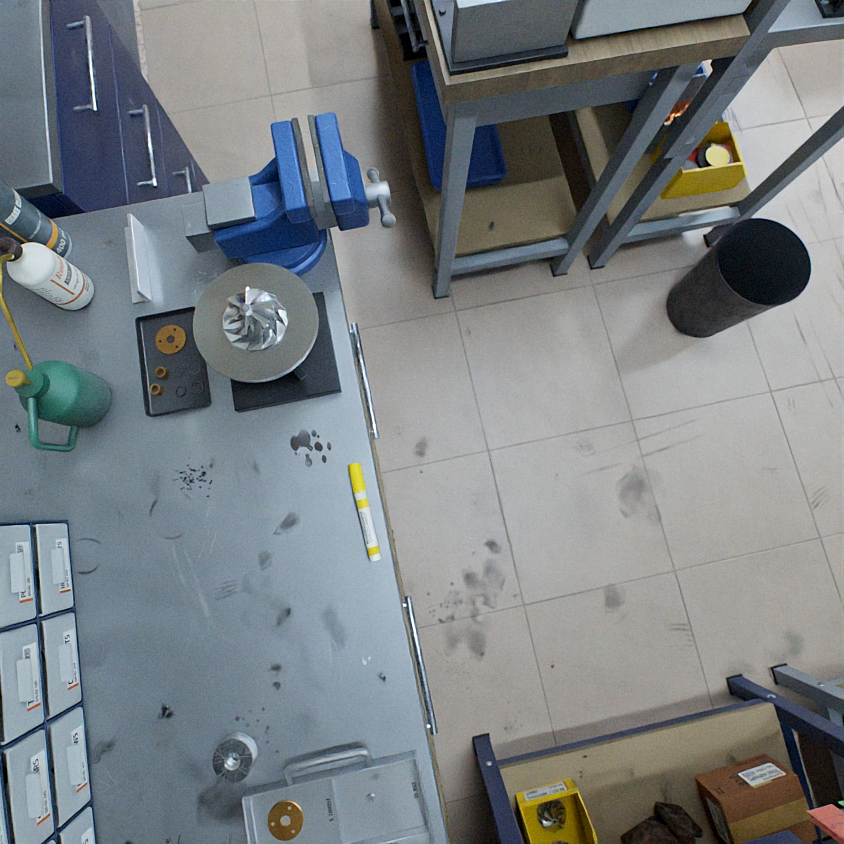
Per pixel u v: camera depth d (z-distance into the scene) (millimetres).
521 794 1224
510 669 1472
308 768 611
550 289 1686
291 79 1829
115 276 725
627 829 1221
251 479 674
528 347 1649
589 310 1673
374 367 1635
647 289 1688
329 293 722
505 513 1553
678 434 1600
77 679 618
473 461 1581
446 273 1509
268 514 666
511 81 804
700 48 815
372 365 1636
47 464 676
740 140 1793
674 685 1466
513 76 795
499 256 1510
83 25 867
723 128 1464
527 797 1206
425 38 1008
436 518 1550
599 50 798
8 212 619
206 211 630
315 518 665
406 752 612
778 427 1605
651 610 1503
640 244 1717
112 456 678
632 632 1492
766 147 1788
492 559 1528
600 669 1473
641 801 1232
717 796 1153
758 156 1782
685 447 1592
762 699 1317
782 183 1380
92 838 587
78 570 652
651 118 1005
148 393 690
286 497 670
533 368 1636
